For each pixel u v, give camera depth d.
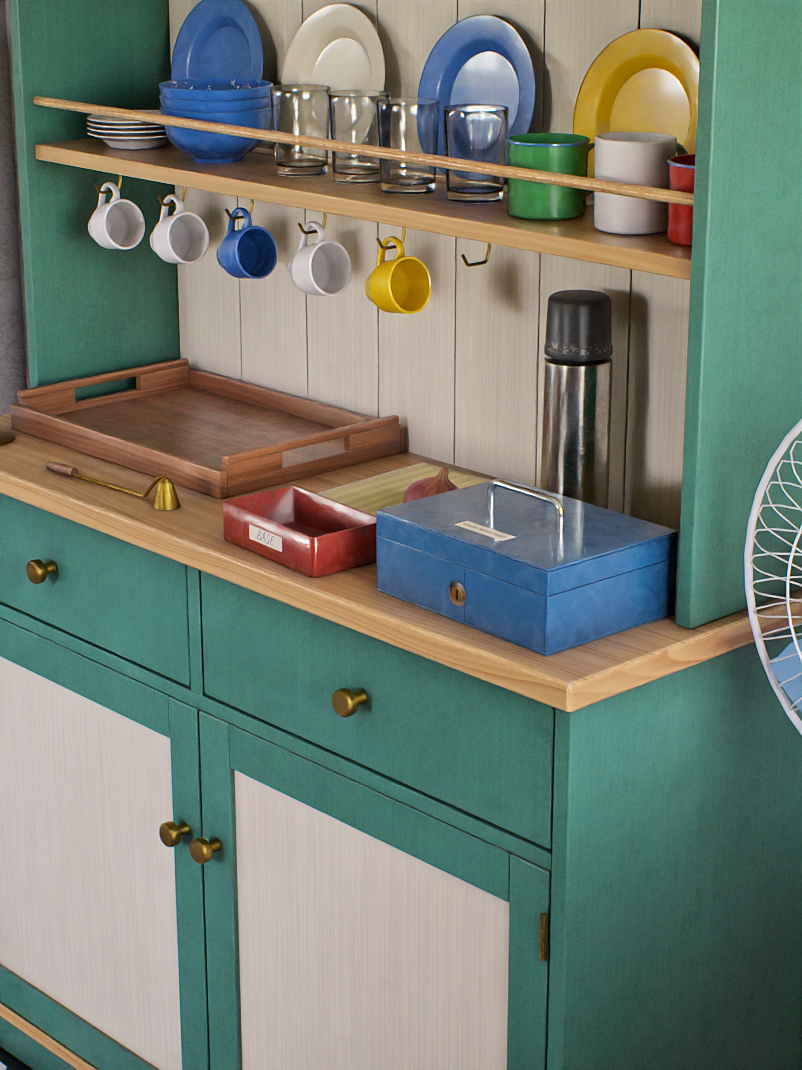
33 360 2.883
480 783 2.125
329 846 2.347
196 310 2.990
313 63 2.682
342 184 2.470
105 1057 2.794
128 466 2.648
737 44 1.953
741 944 2.291
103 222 2.749
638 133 2.191
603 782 2.064
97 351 2.945
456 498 2.229
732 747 2.197
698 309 2.012
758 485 2.127
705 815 2.192
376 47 2.581
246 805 2.448
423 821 2.206
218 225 2.913
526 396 2.544
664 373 2.377
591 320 2.321
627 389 2.425
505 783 2.098
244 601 2.354
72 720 2.691
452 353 2.623
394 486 2.564
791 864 2.322
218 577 2.381
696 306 2.013
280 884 2.431
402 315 2.676
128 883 2.674
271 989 2.489
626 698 2.059
